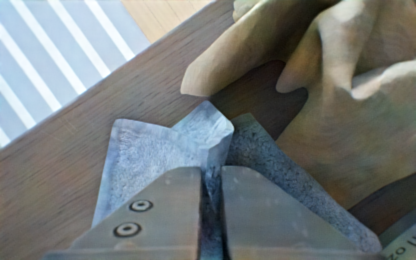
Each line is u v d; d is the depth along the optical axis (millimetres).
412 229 221
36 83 1097
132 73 252
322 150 202
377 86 173
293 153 222
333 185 243
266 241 97
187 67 252
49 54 1100
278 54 241
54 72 1097
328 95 177
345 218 210
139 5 1108
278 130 250
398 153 217
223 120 201
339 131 188
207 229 148
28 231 249
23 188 250
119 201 243
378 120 191
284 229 104
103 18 1102
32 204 250
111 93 252
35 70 1098
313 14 211
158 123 251
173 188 132
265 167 218
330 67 174
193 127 228
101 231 104
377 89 173
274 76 251
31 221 249
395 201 247
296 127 223
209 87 214
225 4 253
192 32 253
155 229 104
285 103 250
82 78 1096
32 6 1106
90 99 252
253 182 137
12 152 251
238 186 133
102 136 251
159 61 252
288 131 229
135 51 1097
